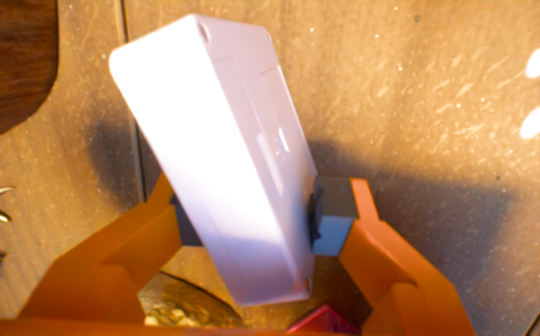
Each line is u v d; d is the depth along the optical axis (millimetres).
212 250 69
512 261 128
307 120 119
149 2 111
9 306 210
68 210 162
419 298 57
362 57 106
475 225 124
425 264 64
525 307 136
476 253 130
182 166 61
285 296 71
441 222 127
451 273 136
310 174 111
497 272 132
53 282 51
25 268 189
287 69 112
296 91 115
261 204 62
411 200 125
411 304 56
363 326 70
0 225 176
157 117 58
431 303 57
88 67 126
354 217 73
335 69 109
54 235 172
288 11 104
